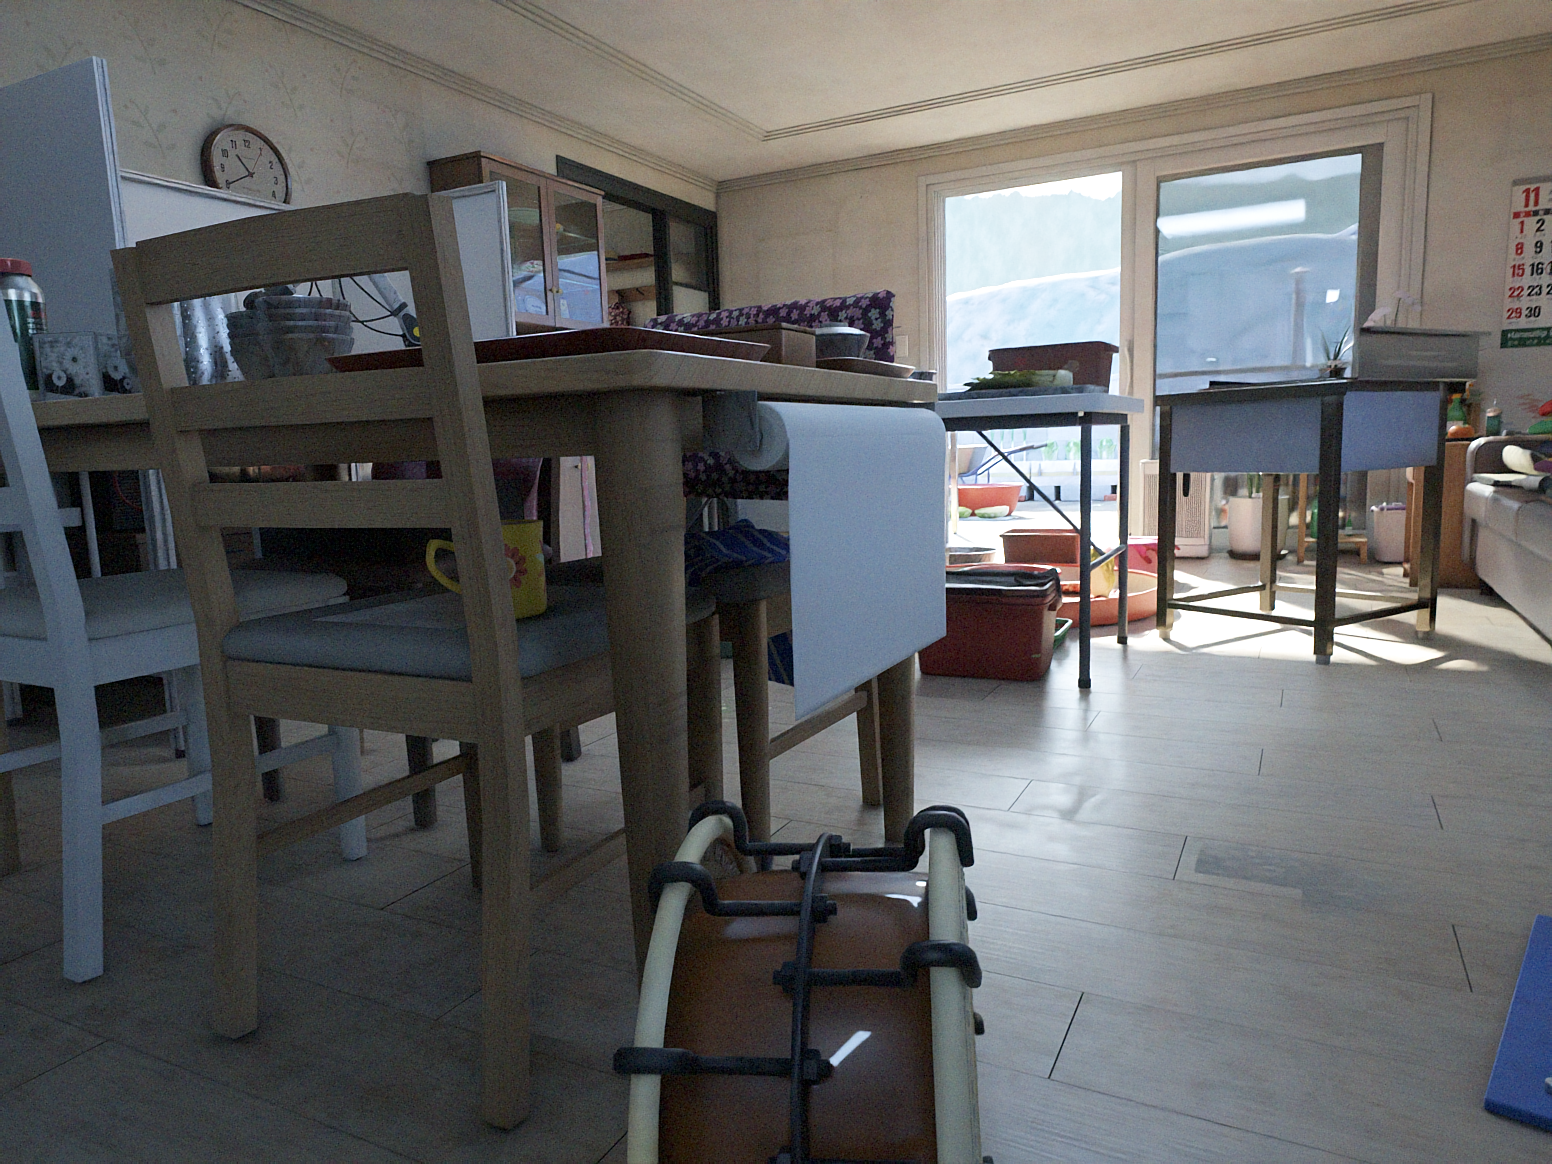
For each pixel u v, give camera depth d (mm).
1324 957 1251
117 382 1415
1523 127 4620
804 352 1276
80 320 2189
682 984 651
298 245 919
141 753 2317
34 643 1295
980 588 2652
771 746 1477
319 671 1055
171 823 1857
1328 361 4891
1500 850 1546
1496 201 4699
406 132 4304
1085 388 2525
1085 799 1814
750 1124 596
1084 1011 1150
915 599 1361
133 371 1314
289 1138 984
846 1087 593
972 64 4590
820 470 1079
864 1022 610
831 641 1122
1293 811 1726
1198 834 1641
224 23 3586
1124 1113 977
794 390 1142
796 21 4057
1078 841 1628
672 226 6694
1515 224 4674
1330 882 1454
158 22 3386
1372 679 2600
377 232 884
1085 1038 1099
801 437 1035
